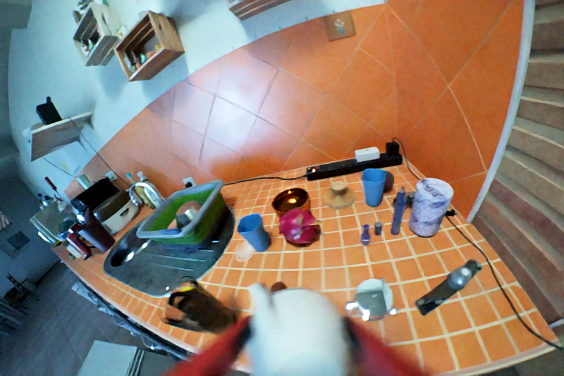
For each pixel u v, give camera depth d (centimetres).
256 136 71.5
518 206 15.1
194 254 50.0
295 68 53.1
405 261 27.9
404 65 39.6
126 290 41.5
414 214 30.5
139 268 50.5
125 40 40.6
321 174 62.6
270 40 48.1
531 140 11.8
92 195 89.7
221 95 62.3
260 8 40.1
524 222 14.1
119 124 77.1
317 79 54.3
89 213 63.5
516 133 14.0
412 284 23.8
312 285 31.2
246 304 31.3
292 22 43.6
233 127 70.3
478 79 17.7
